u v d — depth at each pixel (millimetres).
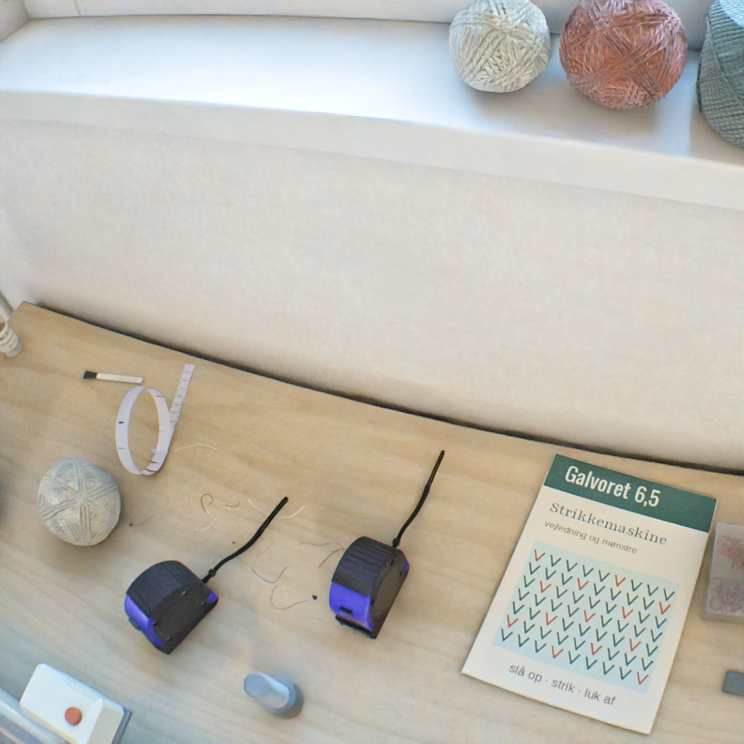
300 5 469
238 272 569
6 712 348
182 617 453
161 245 574
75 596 479
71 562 502
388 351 591
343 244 506
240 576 509
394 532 545
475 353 560
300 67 423
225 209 514
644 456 612
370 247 500
